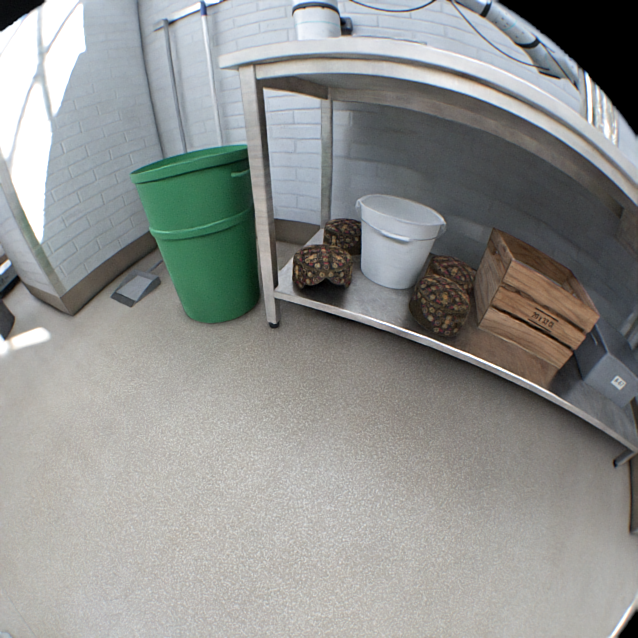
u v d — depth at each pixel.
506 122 0.319
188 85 0.785
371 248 0.757
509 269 0.502
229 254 0.812
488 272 0.660
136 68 0.642
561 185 0.405
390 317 0.736
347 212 1.119
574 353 0.593
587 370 0.494
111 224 1.180
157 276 1.241
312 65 0.276
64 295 1.099
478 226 0.817
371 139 0.779
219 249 0.779
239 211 0.725
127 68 0.603
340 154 0.899
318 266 0.747
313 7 0.172
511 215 0.677
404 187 0.883
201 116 0.945
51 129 0.554
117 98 0.717
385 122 0.686
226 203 0.672
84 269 1.153
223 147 0.749
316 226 1.261
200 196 0.618
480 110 0.336
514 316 0.641
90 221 1.053
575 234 0.493
